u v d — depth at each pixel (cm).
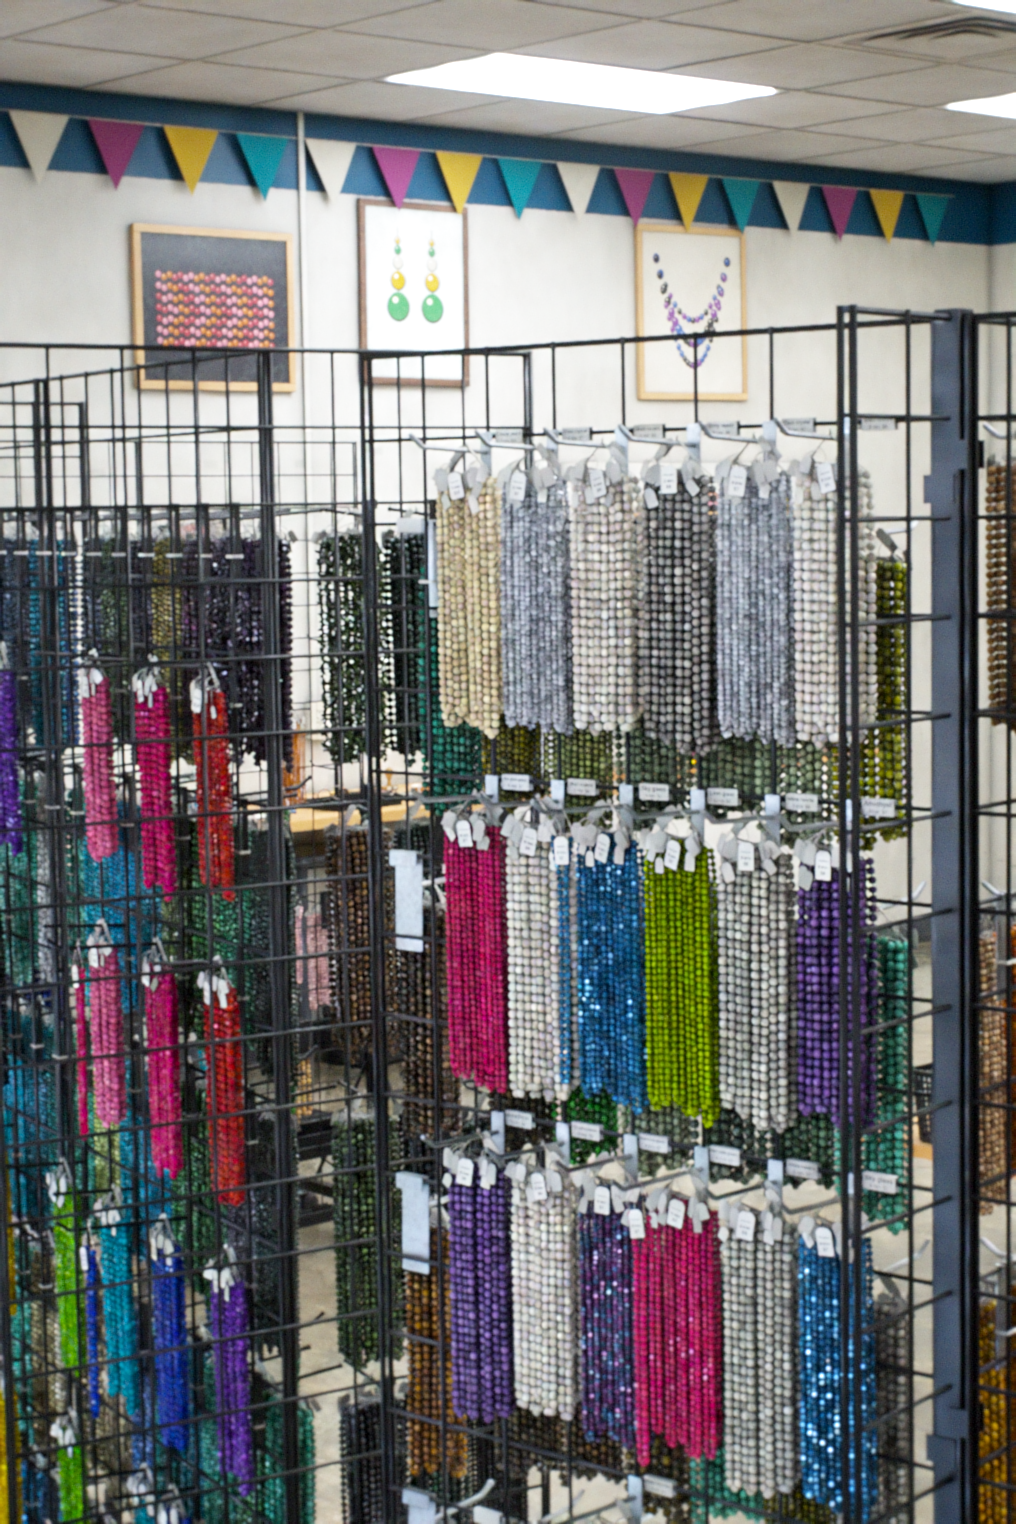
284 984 269.9
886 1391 218.3
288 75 782.4
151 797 285.6
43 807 331.2
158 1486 310.7
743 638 215.3
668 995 222.3
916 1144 531.7
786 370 1006.5
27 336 792.7
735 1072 218.7
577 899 228.0
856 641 194.1
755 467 211.3
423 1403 252.0
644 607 220.7
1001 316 201.3
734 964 217.7
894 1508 205.0
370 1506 280.6
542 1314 233.7
